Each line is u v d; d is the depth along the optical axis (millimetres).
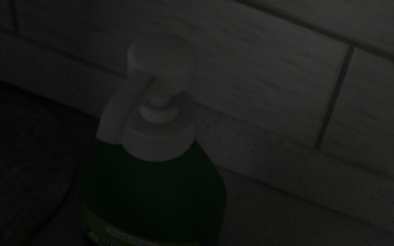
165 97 213
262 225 333
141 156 227
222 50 304
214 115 330
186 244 256
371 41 276
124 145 228
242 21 288
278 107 319
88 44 326
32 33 332
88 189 248
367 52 281
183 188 241
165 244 253
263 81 310
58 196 306
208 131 337
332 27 277
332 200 348
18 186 302
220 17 290
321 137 325
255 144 334
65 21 319
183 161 237
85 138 344
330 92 303
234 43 299
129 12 304
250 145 336
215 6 287
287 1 274
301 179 343
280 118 324
